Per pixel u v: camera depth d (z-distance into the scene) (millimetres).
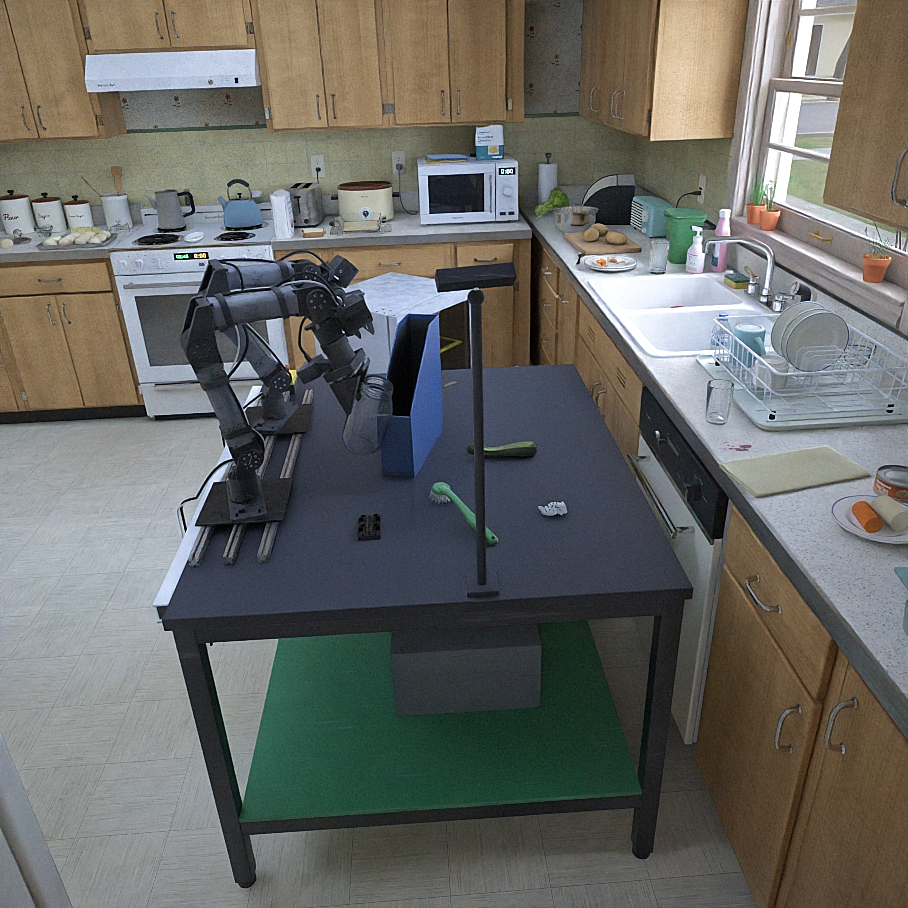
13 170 4115
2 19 3517
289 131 3823
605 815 1957
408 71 3720
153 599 2796
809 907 1383
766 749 1526
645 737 1688
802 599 1351
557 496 1793
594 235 3412
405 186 4280
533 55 4031
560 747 1857
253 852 1896
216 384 1600
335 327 1672
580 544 1618
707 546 1758
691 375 2088
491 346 4076
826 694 1320
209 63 3591
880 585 1268
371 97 3760
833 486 1551
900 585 1267
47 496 3483
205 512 1727
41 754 2185
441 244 3841
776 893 1556
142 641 2596
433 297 3041
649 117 2981
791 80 2662
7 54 3580
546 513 1712
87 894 1814
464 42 3680
